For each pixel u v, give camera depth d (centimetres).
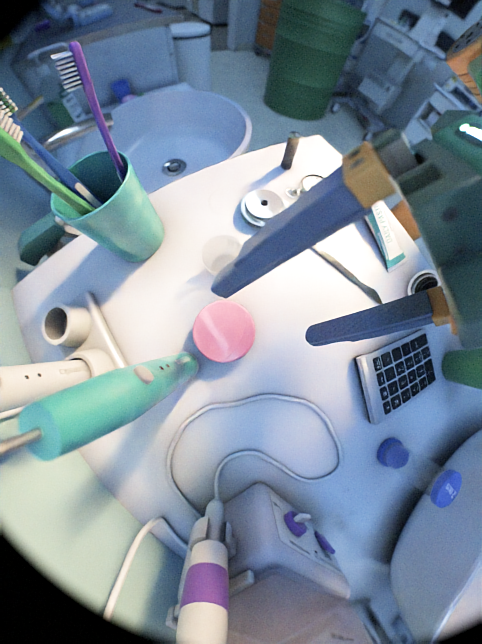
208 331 17.5
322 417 19.6
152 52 37.8
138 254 17.6
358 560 14.9
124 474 12.8
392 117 156.9
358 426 20.7
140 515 11.7
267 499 13.5
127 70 38.0
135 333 17.3
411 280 26.9
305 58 89.6
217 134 45.7
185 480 14.5
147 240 17.2
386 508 18.2
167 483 13.9
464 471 15.5
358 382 22.1
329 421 19.7
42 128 28.0
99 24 22.3
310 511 16.4
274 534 9.5
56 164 8.4
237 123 40.3
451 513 12.0
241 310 18.9
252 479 16.3
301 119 137.8
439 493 11.0
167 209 21.4
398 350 22.9
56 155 34.4
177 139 43.7
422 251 132.1
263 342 20.6
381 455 19.5
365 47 114.4
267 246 7.5
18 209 17.2
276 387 19.8
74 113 31.8
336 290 24.4
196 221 22.0
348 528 16.4
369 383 20.6
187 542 11.9
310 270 24.1
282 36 79.7
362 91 126.9
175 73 50.0
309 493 17.1
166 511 12.7
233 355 17.9
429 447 22.1
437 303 10.1
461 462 17.1
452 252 5.1
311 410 20.0
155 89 50.2
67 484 8.3
